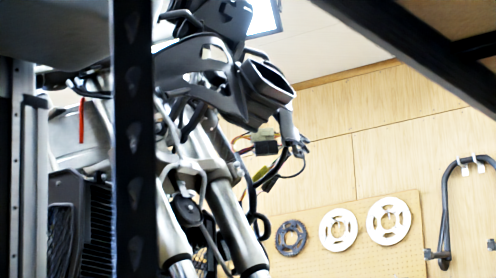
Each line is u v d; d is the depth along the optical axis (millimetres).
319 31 5603
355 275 5799
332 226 5933
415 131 5821
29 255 1433
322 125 6125
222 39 2024
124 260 731
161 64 1916
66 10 1330
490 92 1417
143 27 767
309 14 5400
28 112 1485
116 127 760
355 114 6031
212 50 5773
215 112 2344
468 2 1195
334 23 5516
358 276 5789
